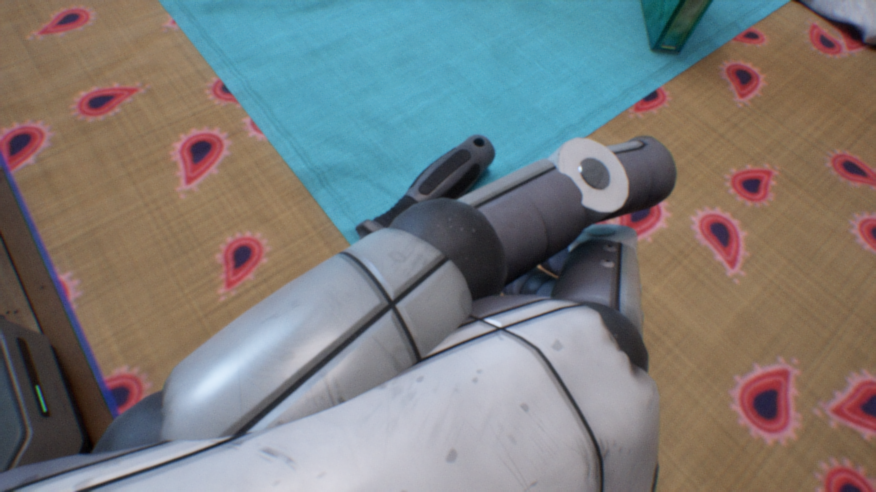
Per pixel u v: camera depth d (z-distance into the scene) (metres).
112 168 0.246
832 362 0.220
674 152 0.281
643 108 0.298
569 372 0.055
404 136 0.271
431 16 0.329
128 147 0.253
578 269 0.086
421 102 0.285
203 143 0.259
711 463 0.193
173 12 0.311
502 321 0.061
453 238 0.068
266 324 0.052
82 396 0.899
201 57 0.293
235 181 0.247
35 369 0.777
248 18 0.313
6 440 0.662
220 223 0.234
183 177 0.246
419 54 0.308
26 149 0.248
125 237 0.226
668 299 0.230
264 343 0.050
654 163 0.095
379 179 0.254
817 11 0.364
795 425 0.203
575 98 0.297
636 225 0.251
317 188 0.248
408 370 0.052
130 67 0.284
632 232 0.103
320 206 0.243
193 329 0.206
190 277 0.218
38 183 0.238
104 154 0.250
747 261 0.245
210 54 0.293
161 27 0.304
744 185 0.271
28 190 0.235
